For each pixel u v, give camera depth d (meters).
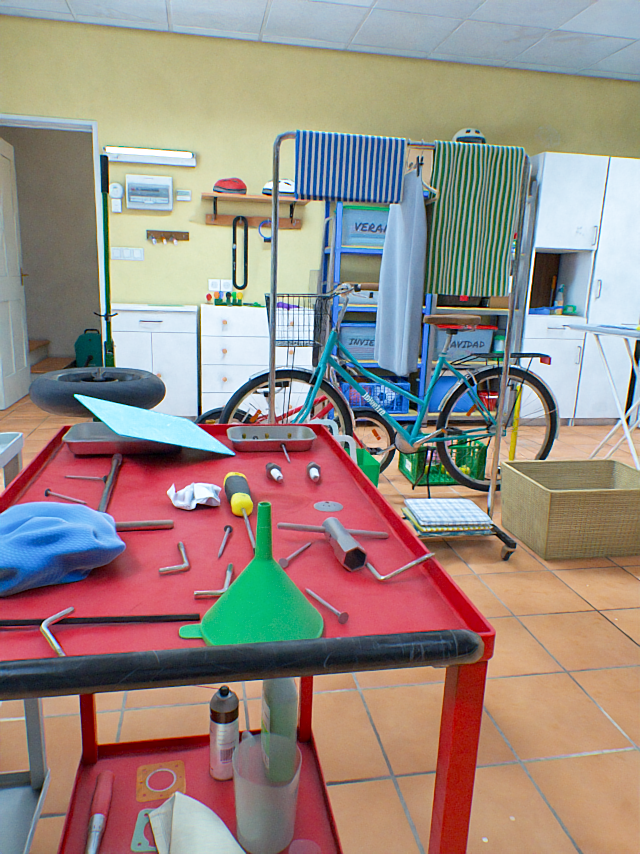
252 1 3.706
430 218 2.188
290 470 0.943
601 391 4.937
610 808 1.316
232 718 1.166
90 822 1.063
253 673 0.361
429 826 1.257
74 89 4.206
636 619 2.079
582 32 3.996
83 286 6.464
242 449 1.028
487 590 2.241
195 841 1.028
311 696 1.274
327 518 0.693
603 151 4.961
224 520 0.740
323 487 0.871
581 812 1.304
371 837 1.227
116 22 4.089
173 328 4.361
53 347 6.555
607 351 4.862
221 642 0.477
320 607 0.551
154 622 0.518
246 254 4.604
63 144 6.118
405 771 1.396
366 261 4.836
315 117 4.519
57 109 4.217
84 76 4.198
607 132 4.929
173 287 4.628
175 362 4.419
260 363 4.399
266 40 4.305
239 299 4.410
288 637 0.477
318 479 0.905
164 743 1.267
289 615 0.485
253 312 4.305
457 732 0.501
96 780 1.155
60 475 0.882
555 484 2.874
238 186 4.355
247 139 4.473
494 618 2.054
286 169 4.569
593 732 1.541
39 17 4.053
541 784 1.374
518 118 4.779
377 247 4.363
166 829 1.078
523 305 4.656
